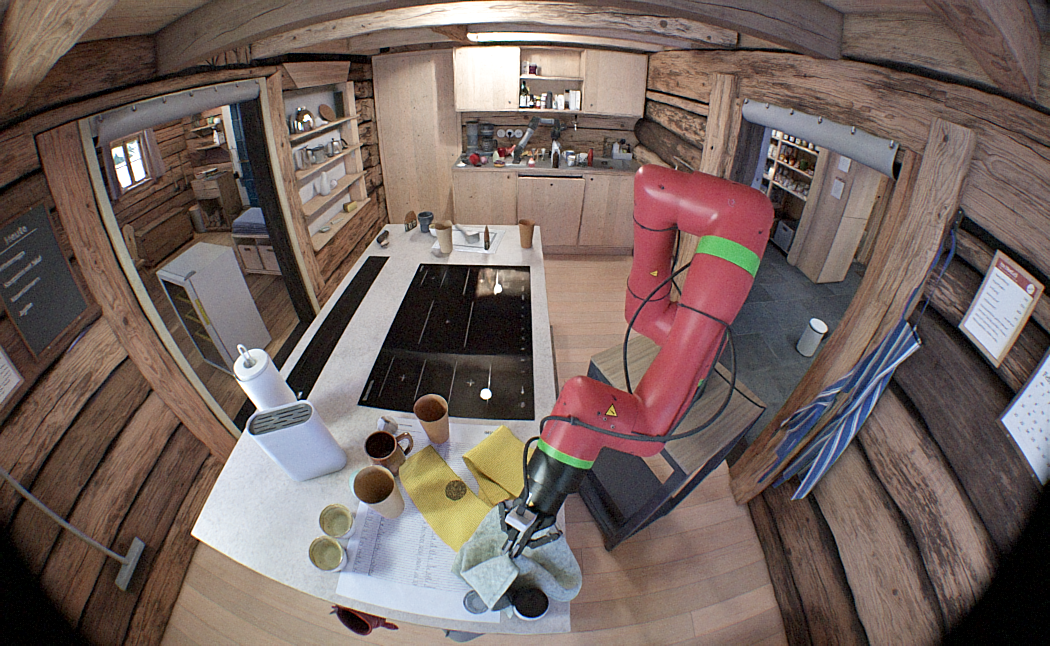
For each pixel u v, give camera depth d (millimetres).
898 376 545
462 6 1402
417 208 3841
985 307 264
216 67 1187
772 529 890
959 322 351
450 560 496
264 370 618
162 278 1451
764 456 1070
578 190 2982
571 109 3050
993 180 244
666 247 692
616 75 2851
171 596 414
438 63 3082
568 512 1273
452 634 510
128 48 621
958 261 384
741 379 1906
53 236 415
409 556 494
